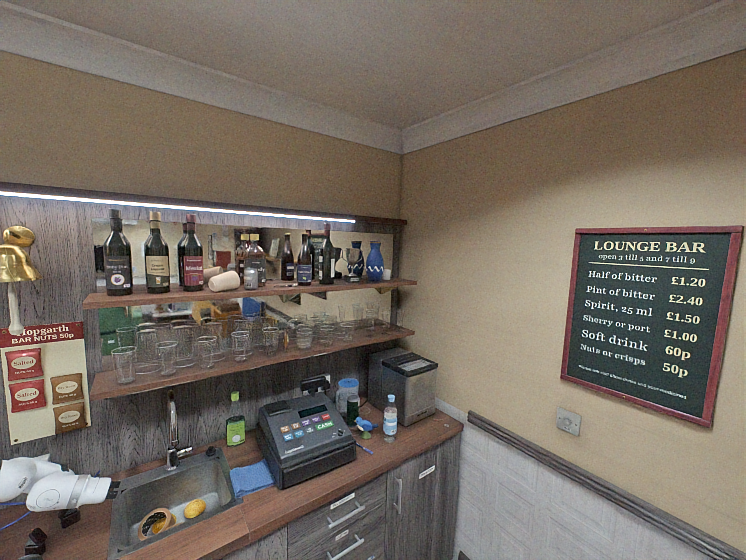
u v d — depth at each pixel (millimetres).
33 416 1081
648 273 1043
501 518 1535
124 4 905
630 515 1121
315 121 1596
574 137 1208
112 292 1087
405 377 1573
